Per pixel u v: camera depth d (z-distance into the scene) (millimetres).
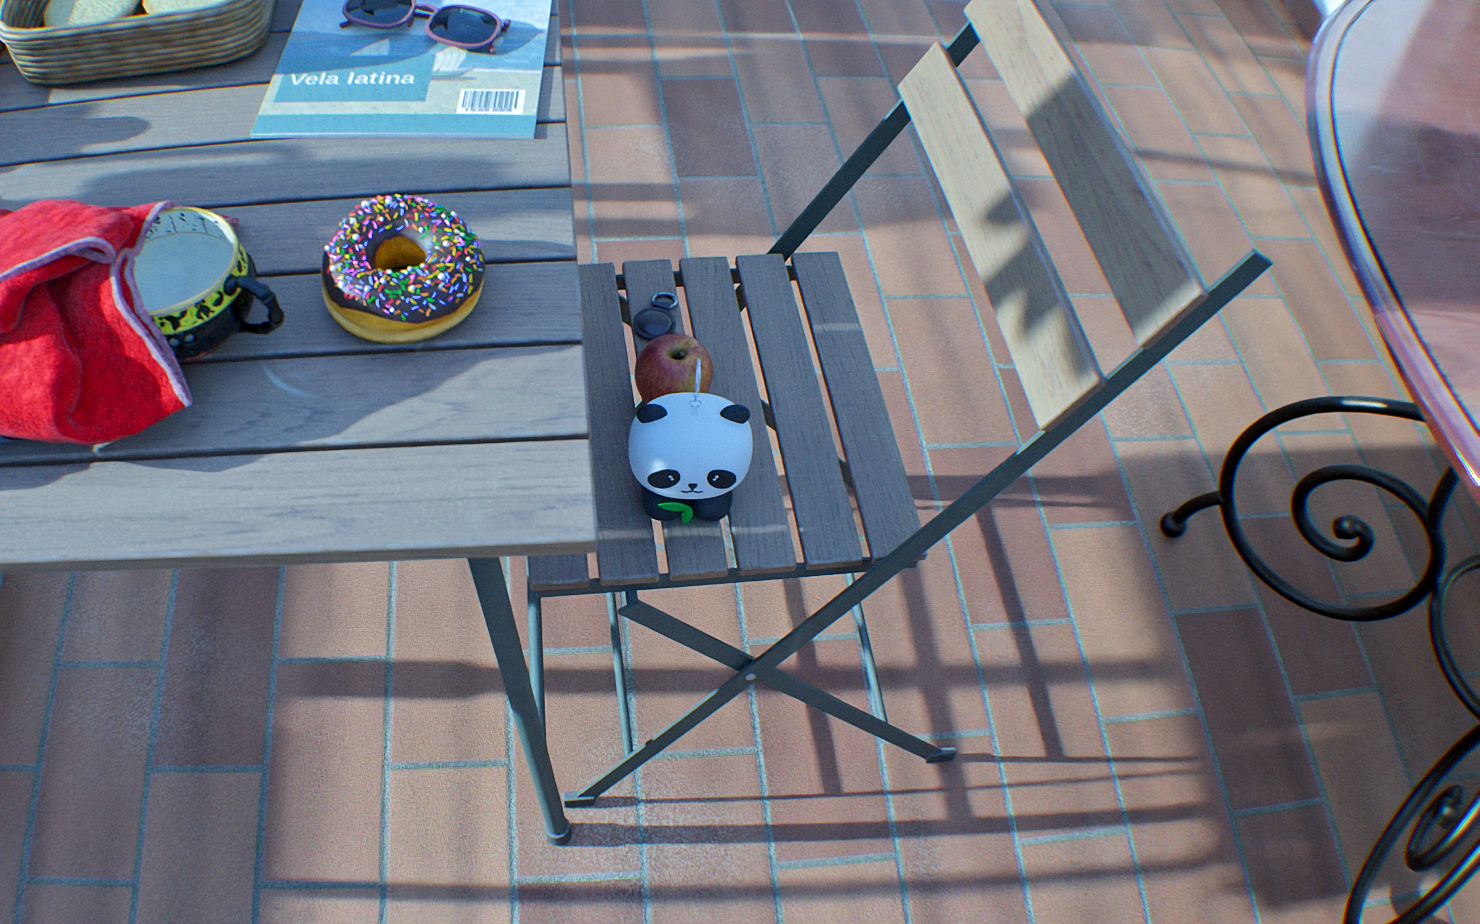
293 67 921
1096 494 1559
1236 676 1392
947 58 996
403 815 1327
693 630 1041
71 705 1408
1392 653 1398
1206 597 1460
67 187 852
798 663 1427
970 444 1611
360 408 721
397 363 741
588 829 1315
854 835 1301
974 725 1372
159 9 917
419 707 1405
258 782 1351
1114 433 1619
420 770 1359
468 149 859
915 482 1576
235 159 862
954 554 1510
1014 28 918
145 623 1474
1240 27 2248
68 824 1319
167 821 1323
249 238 811
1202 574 1481
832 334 1126
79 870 1286
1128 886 1247
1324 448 1597
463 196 829
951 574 1493
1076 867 1264
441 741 1379
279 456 701
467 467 694
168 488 689
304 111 886
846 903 1255
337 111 884
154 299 757
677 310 1146
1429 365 692
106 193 846
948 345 1716
